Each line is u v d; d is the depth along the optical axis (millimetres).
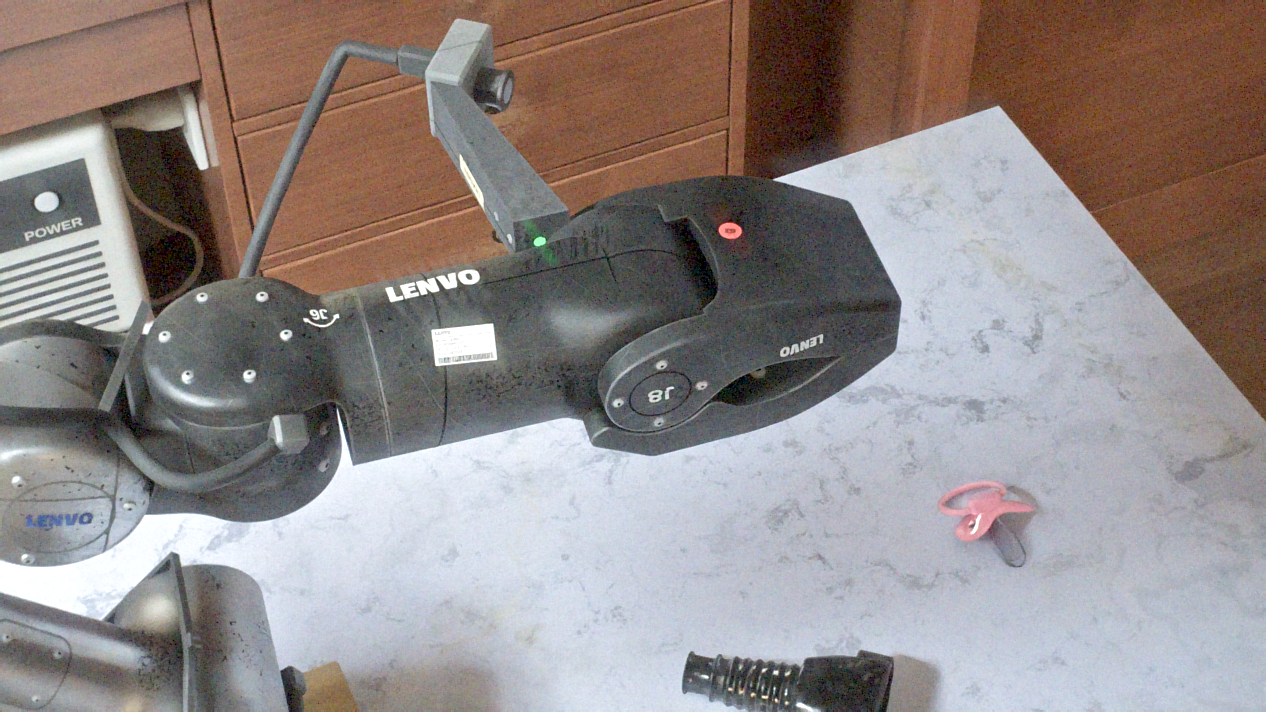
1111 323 1268
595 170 1998
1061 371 1245
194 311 812
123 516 806
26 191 1781
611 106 1948
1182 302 2469
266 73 1768
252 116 1797
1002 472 1197
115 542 816
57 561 814
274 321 808
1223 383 1237
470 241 1994
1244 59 2343
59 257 1843
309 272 1939
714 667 1087
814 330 834
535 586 1151
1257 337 2433
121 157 2203
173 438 802
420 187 1922
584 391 836
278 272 1924
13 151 1758
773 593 1146
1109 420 1221
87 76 1700
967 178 1349
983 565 1156
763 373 861
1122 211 2444
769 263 841
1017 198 1337
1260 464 1199
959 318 1272
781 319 823
